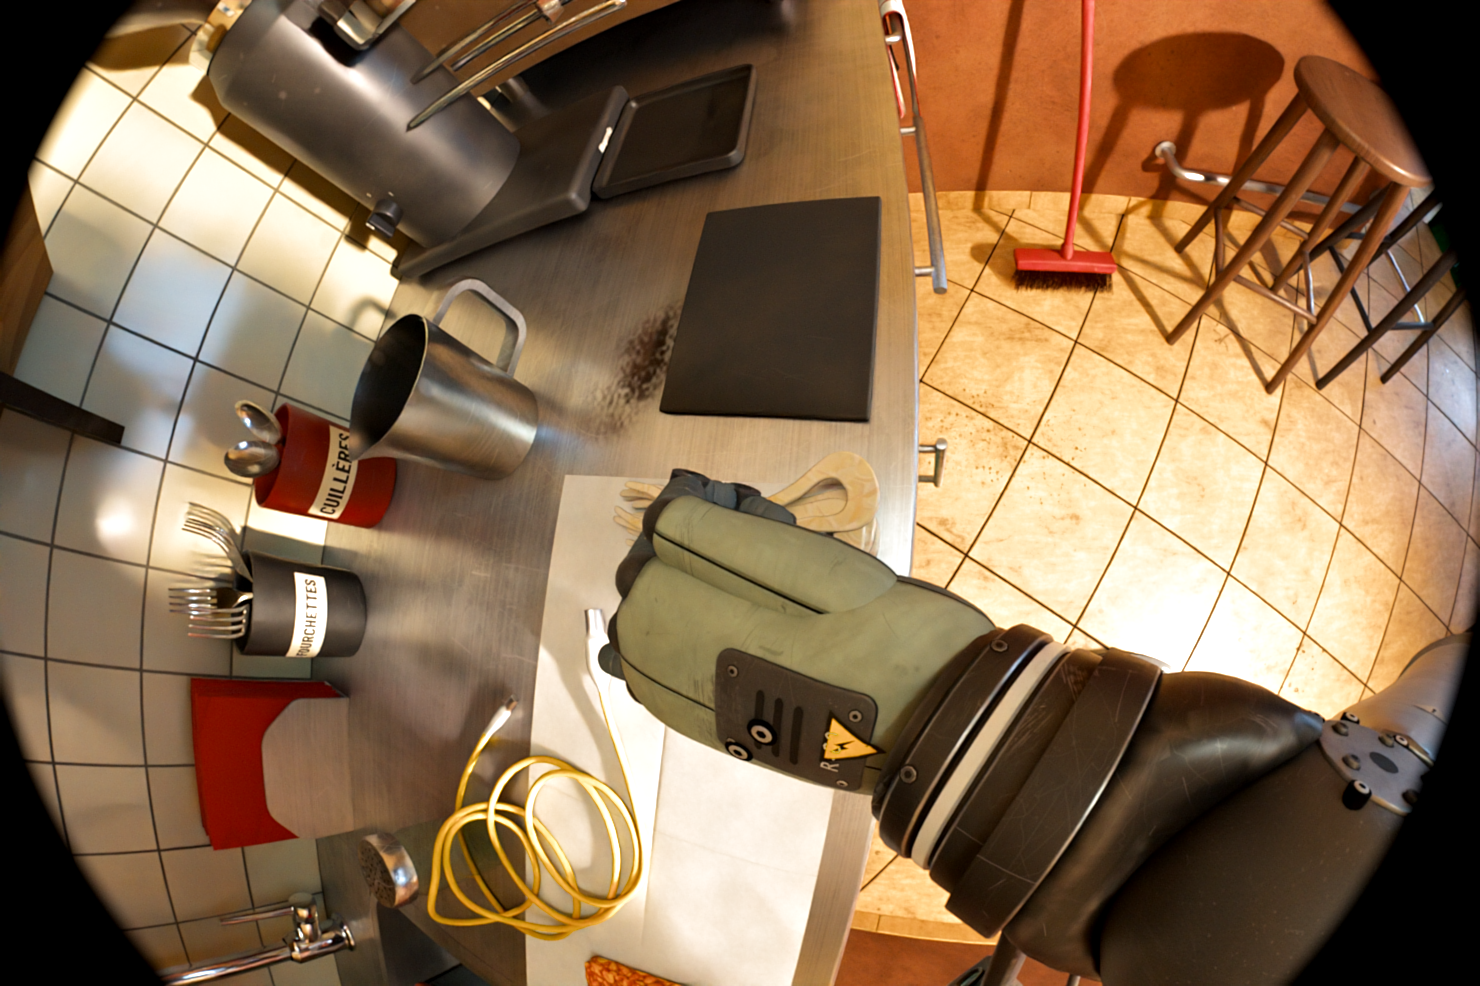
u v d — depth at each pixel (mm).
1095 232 1026
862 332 247
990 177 1051
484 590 309
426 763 297
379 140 286
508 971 226
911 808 72
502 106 552
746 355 270
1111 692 61
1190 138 672
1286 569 654
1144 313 935
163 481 255
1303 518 653
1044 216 1095
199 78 195
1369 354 587
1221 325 833
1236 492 756
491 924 241
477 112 347
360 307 452
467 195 378
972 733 72
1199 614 741
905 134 405
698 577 122
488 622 301
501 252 409
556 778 253
